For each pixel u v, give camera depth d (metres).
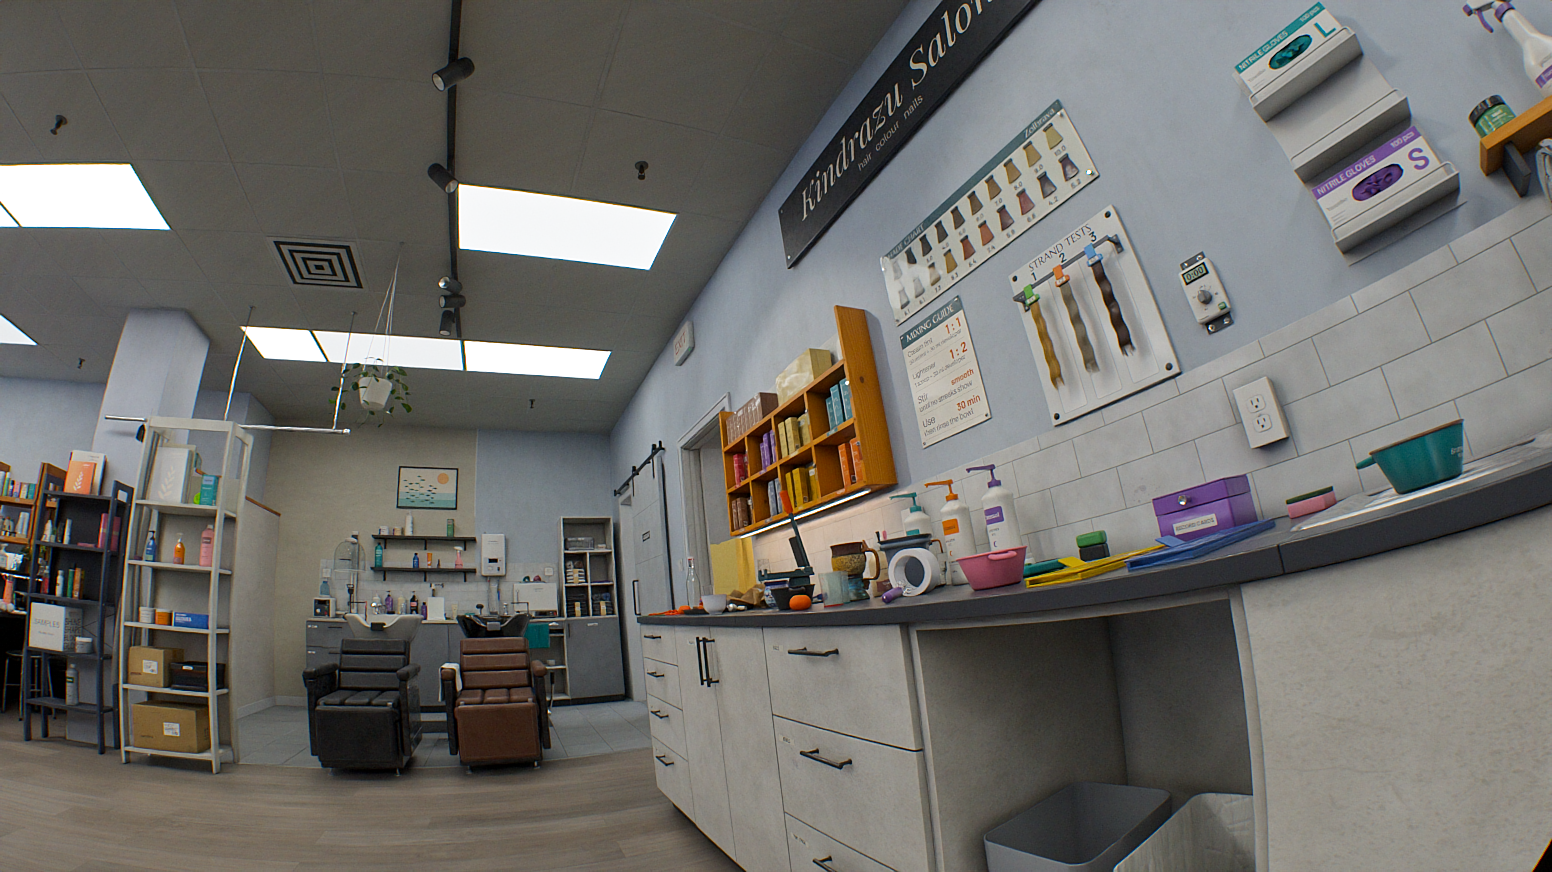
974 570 0.902
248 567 3.755
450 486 5.500
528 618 3.749
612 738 3.560
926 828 0.776
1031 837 0.795
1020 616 0.699
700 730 1.719
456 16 1.646
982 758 0.846
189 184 1.954
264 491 4.556
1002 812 0.820
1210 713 0.846
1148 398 1.082
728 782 1.494
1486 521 0.228
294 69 1.639
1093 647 1.058
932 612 0.808
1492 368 0.471
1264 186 0.836
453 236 2.835
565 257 3.219
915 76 1.797
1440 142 0.518
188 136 1.711
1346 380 0.703
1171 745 0.904
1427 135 0.536
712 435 3.747
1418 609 0.274
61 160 1.466
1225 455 0.914
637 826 1.946
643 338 4.365
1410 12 0.509
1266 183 0.832
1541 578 0.186
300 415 4.877
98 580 2.061
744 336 3.098
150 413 2.552
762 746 1.312
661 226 3.076
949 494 1.502
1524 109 0.373
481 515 5.555
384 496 5.151
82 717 1.719
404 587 4.926
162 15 1.181
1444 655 0.246
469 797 2.212
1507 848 0.145
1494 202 0.450
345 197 2.381
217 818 1.396
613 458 6.253
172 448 2.404
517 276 3.337
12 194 1.445
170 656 2.031
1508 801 0.160
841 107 2.295
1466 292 0.506
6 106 1.076
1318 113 0.713
